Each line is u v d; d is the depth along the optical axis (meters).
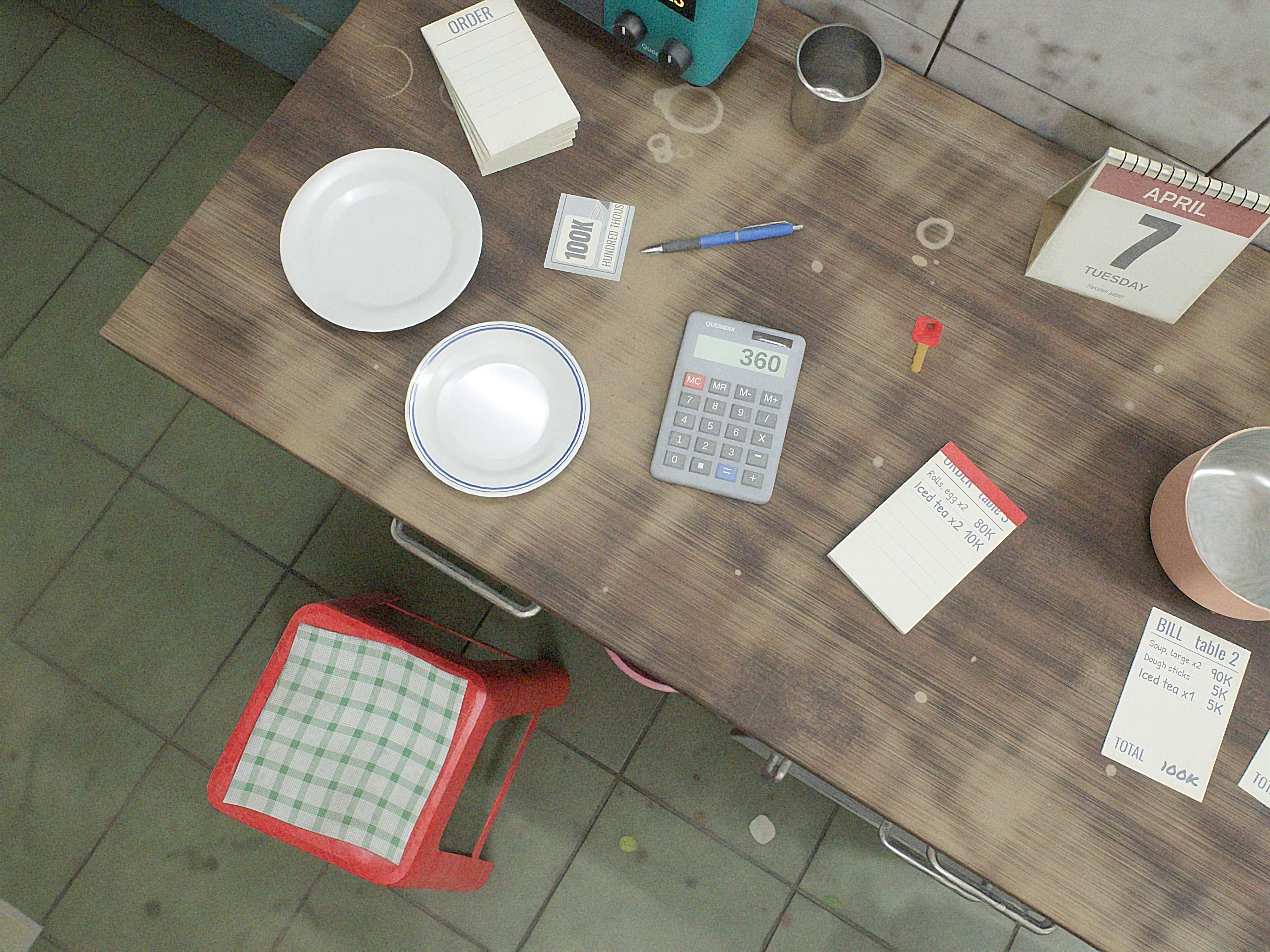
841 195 0.877
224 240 0.858
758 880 1.453
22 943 1.417
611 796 1.478
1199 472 0.817
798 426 0.825
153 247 1.679
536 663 1.412
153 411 1.610
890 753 0.763
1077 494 0.815
